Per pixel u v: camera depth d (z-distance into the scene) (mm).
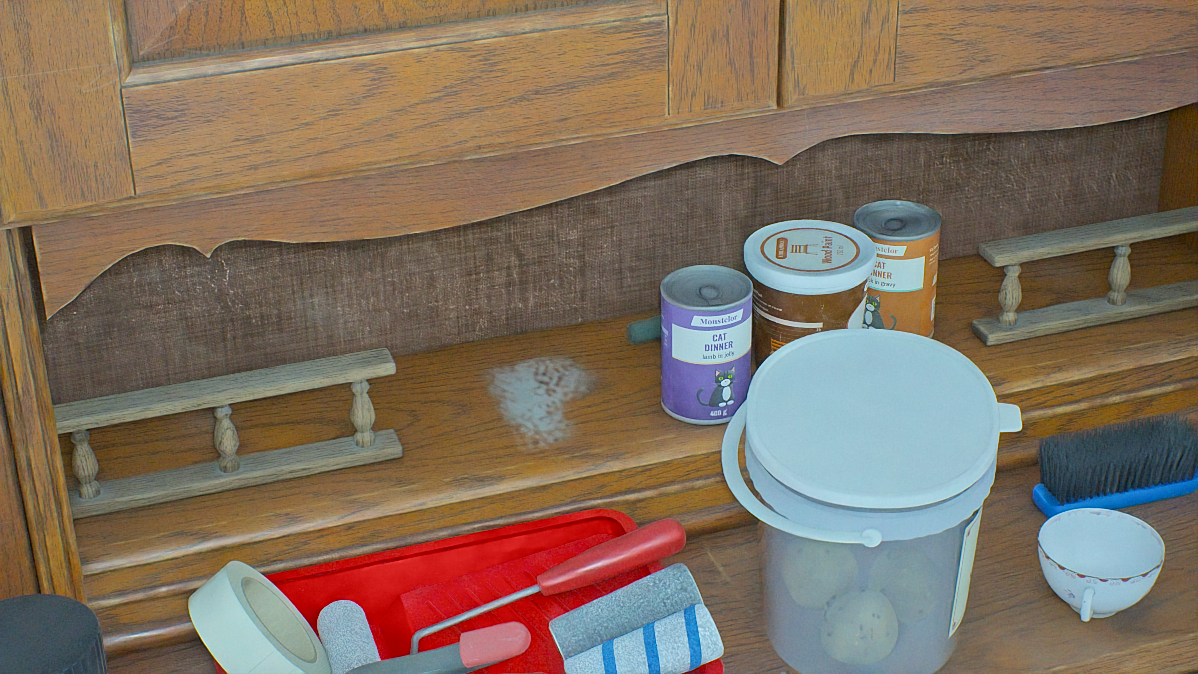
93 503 1544
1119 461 1673
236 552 1548
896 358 1565
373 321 1740
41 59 1166
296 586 1539
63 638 1296
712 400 1638
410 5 1234
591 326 1803
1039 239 1740
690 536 1679
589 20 1269
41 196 1204
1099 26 1392
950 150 1851
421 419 1667
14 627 1308
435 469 1599
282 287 1698
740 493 1471
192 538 1521
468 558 1578
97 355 1672
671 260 1809
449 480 1584
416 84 1249
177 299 1672
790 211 1826
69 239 1288
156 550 1510
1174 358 1745
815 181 1820
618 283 1802
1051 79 1474
